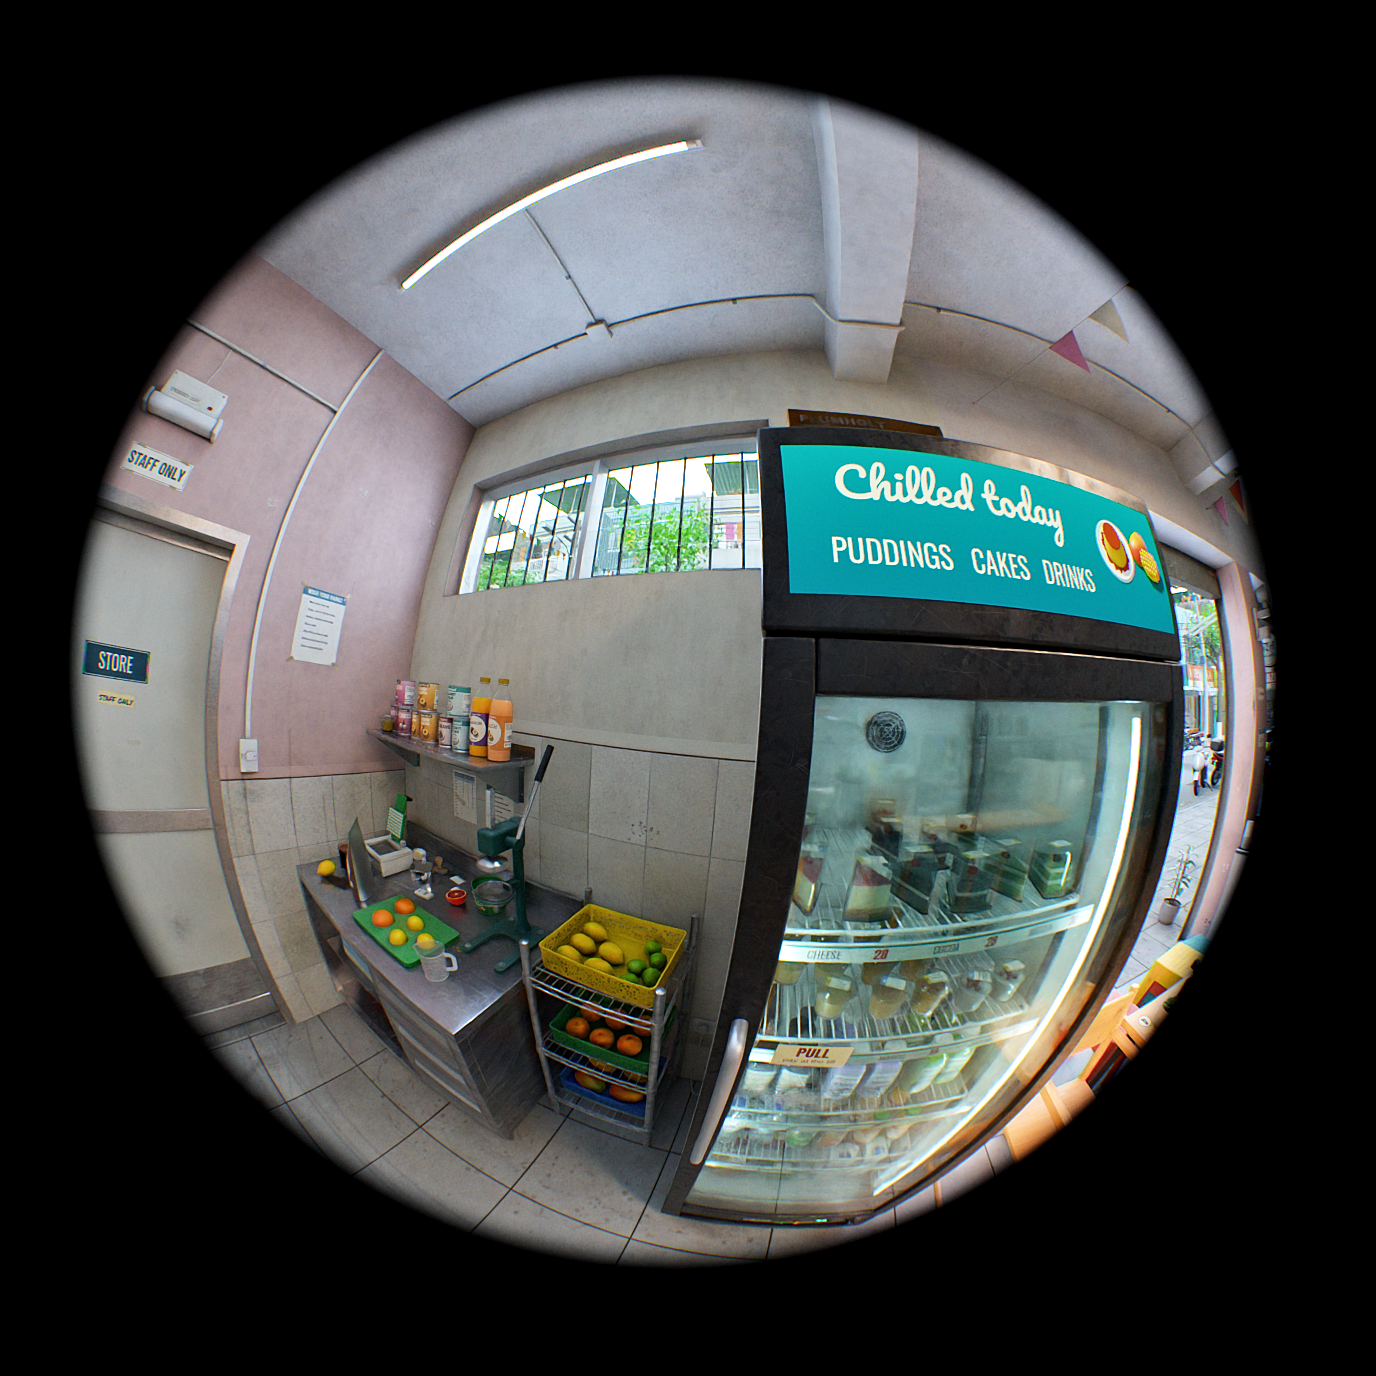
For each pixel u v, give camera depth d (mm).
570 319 898
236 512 464
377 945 533
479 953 670
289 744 763
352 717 1059
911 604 243
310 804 817
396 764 1270
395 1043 497
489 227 382
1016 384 683
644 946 794
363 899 688
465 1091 347
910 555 246
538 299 771
